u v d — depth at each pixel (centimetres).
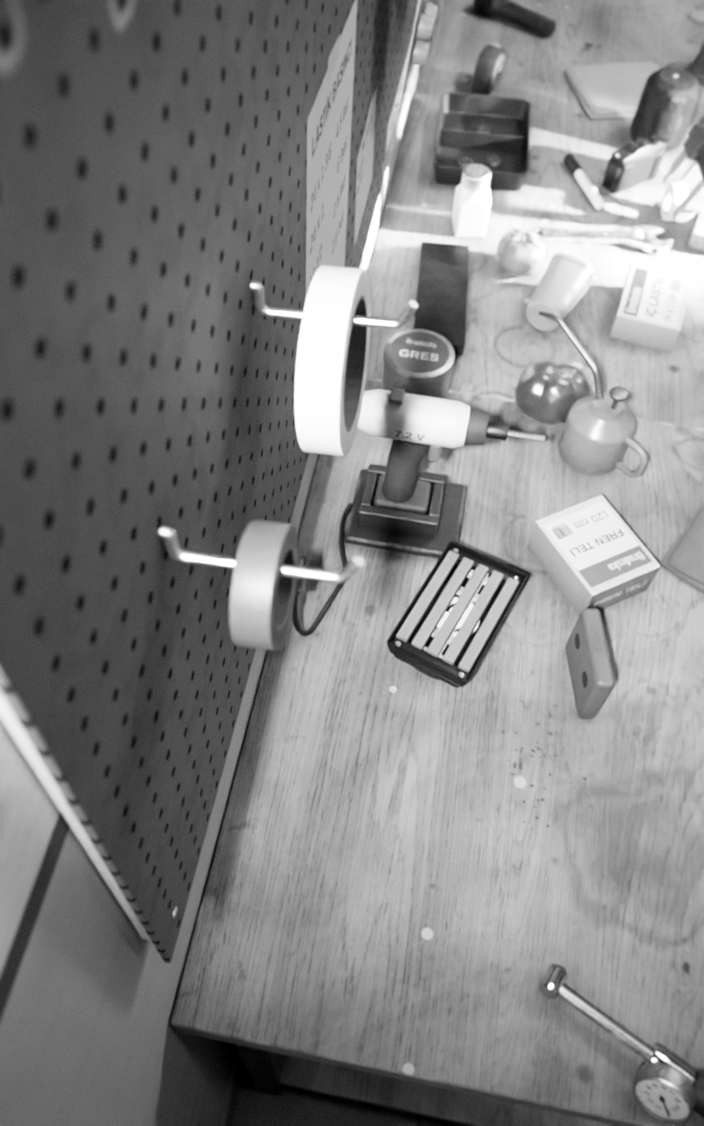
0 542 26.8
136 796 47.0
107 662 38.5
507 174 145.3
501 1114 135.6
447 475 115.0
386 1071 78.5
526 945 84.1
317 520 110.6
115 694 40.4
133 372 35.6
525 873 87.8
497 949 83.9
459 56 171.4
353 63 75.4
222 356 49.1
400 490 104.3
